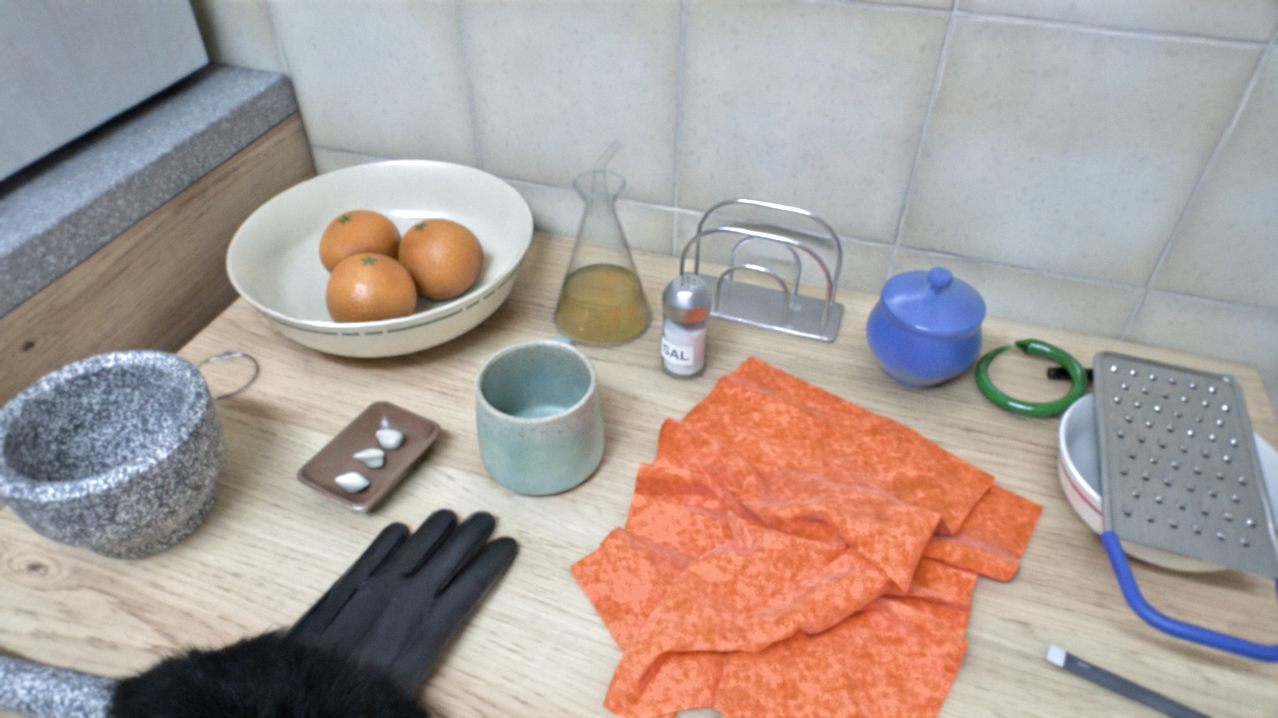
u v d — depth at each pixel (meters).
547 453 0.556
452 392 0.668
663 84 0.706
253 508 0.582
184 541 0.561
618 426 0.640
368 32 0.767
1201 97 0.583
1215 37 0.559
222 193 0.773
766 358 0.698
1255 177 0.605
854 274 0.763
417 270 0.711
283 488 0.595
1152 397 0.577
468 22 0.728
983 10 0.593
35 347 0.626
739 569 0.505
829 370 0.686
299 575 0.541
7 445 0.510
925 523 0.510
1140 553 0.516
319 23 0.778
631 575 0.530
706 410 0.647
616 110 0.736
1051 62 0.600
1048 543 0.558
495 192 0.775
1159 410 0.567
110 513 0.493
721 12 0.653
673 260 0.804
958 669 0.482
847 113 0.671
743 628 0.490
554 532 0.566
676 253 0.813
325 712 0.415
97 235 0.656
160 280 0.725
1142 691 0.473
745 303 0.747
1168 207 0.637
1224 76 0.571
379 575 0.517
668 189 0.770
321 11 0.769
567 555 0.552
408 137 0.828
